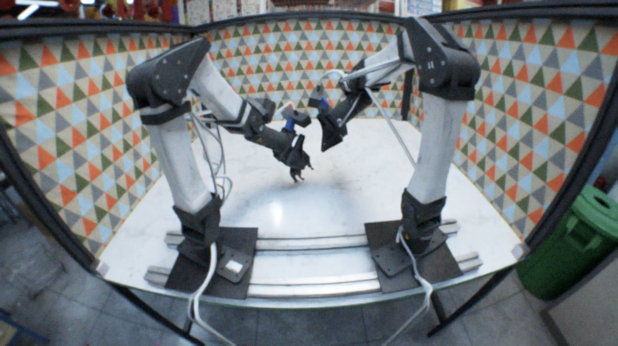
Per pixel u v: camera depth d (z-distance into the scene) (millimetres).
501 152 542
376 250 430
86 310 779
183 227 374
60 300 756
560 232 720
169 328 609
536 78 361
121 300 925
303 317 1020
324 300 385
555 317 629
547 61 313
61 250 1117
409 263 394
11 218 1171
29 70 195
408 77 1136
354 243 476
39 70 220
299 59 1104
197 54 254
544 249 822
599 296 418
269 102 539
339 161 865
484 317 859
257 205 646
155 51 672
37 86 223
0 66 131
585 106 238
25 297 641
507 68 458
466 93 250
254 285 384
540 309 770
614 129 177
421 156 340
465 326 847
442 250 421
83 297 845
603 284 415
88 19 299
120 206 533
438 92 259
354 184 731
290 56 1091
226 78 1129
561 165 319
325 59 1110
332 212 617
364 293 383
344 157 893
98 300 869
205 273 384
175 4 1898
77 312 742
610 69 165
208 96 333
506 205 521
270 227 569
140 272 400
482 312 890
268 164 856
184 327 732
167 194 686
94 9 879
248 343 868
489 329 788
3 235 1014
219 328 921
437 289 389
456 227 483
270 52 1070
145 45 601
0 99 145
